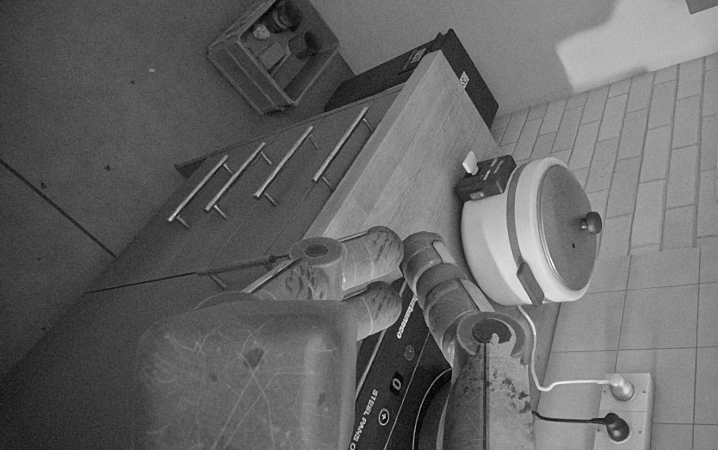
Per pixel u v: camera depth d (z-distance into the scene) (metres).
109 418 0.788
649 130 1.672
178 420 0.051
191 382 0.051
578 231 1.004
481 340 0.162
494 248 0.974
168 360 0.051
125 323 0.995
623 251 1.374
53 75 1.387
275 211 1.031
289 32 2.026
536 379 1.118
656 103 1.754
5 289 1.239
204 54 1.738
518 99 2.126
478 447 0.132
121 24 1.545
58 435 0.823
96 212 1.413
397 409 0.761
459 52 1.952
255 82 1.765
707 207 1.347
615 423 0.978
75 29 1.446
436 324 0.178
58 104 1.385
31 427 0.882
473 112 1.169
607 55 1.906
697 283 1.197
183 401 0.051
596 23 1.843
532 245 0.937
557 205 0.974
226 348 0.052
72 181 1.381
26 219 1.291
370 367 0.739
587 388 1.144
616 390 1.040
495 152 1.214
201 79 1.715
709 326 1.112
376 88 1.944
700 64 1.791
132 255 1.239
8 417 0.948
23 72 1.337
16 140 1.302
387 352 0.764
